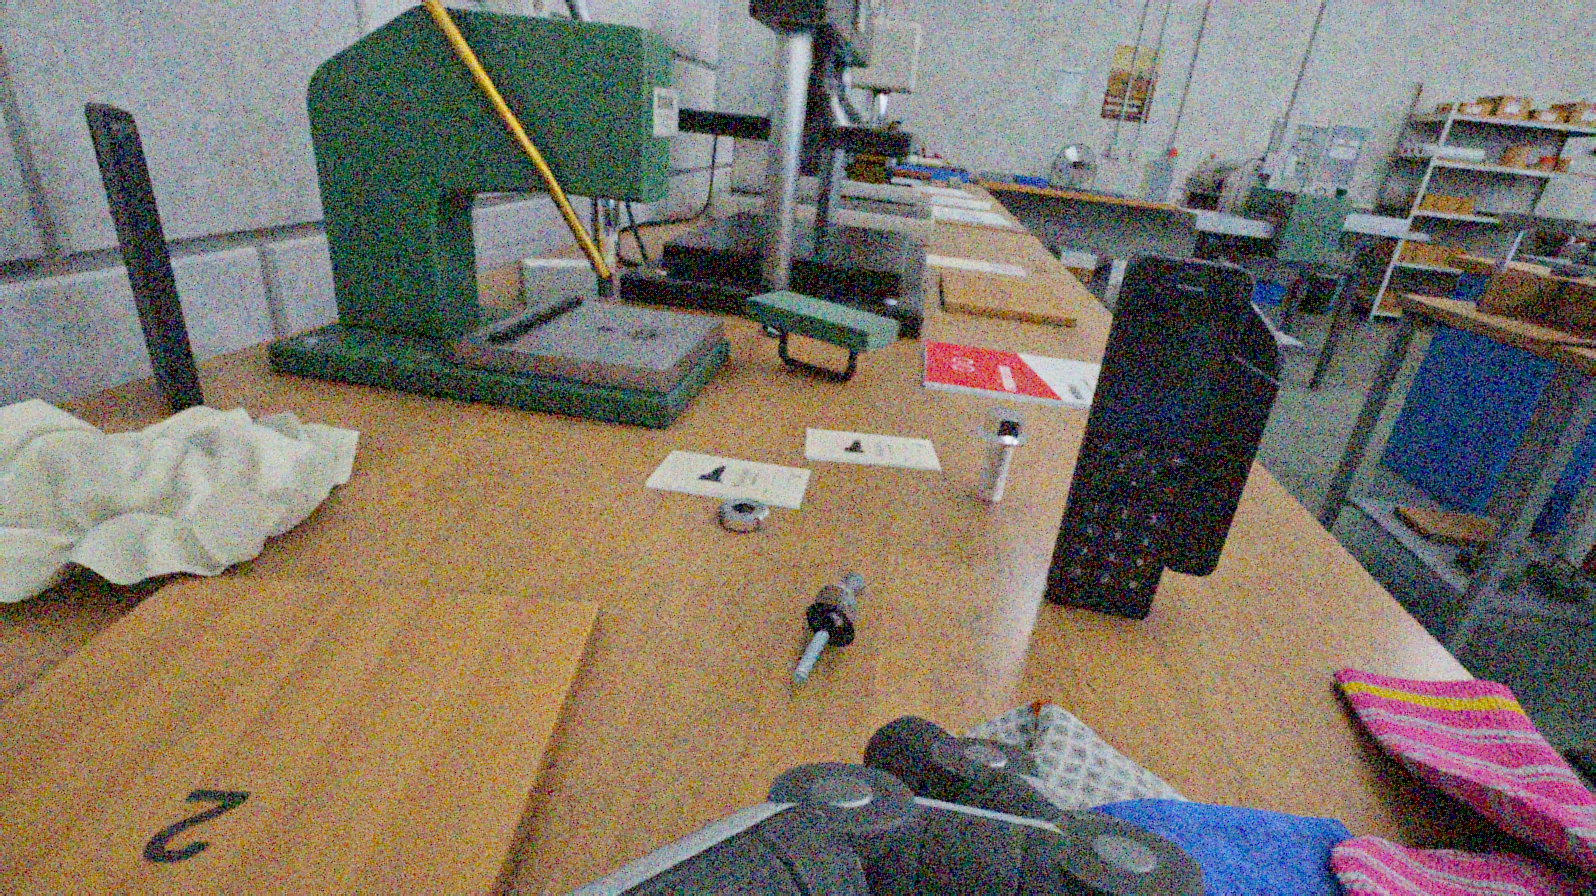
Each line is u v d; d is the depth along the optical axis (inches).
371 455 17.74
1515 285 73.14
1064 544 14.40
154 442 13.87
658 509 16.79
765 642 12.93
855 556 15.82
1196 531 14.01
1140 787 9.63
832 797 4.60
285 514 13.92
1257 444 13.22
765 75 55.38
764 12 28.41
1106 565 14.39
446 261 22.89
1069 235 286.34
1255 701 12.76
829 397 24.76
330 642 11.09
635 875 3.68
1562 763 11.26
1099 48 261.45
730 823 4.26
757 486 18.15
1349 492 113.07
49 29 18.37
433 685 10.51
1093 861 4.16
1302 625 15.08
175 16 21.29
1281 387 165.39
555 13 41.90
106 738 9.16
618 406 20.75
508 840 8.47
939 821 4.44
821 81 37.09
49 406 13.83
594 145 20.53
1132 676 13.06
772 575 14.85
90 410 18.40
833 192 47.99
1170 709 12.36
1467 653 76.31
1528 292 73.23
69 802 8.34
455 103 20.58
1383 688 12.88
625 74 19.73
